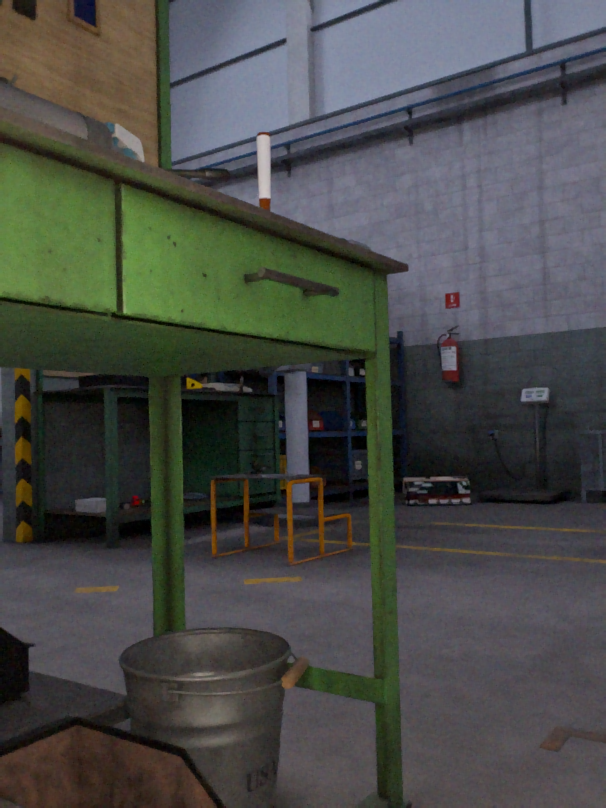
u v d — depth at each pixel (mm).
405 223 7462
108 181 737
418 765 1342
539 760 1349
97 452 4881
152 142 1479
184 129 9375
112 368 1266
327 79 8173
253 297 924
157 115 1495
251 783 1110
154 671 1273
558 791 1233
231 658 1321
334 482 6692
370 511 1234
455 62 7327
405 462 7329
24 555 3917
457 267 7141
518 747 1406
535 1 6890
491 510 5488
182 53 9417
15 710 1469
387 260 1166
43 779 1082
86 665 1985
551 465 6608
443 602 2603
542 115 6706
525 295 6765
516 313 6809
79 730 1131
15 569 3497
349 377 6513
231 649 1323
